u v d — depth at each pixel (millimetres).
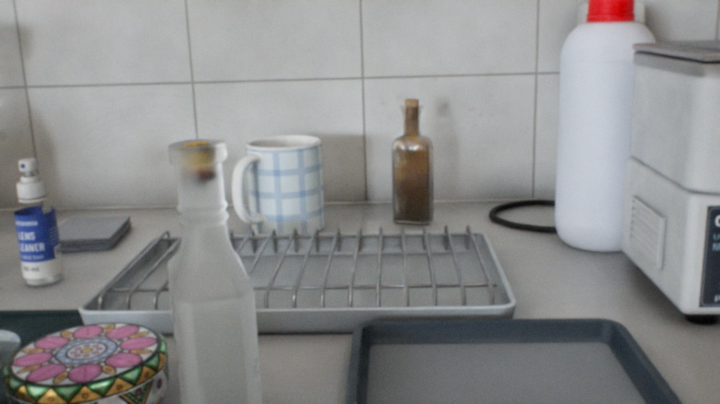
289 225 775
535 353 493
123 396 405
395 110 878
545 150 883
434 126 881
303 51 866
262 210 778
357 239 661
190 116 890
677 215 531
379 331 515
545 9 844
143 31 867
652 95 579
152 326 542
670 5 838
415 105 783
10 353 506
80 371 409
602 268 661
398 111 879
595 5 671
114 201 919
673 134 537
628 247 644
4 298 634
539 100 869
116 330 461
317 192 787
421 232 709
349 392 423
